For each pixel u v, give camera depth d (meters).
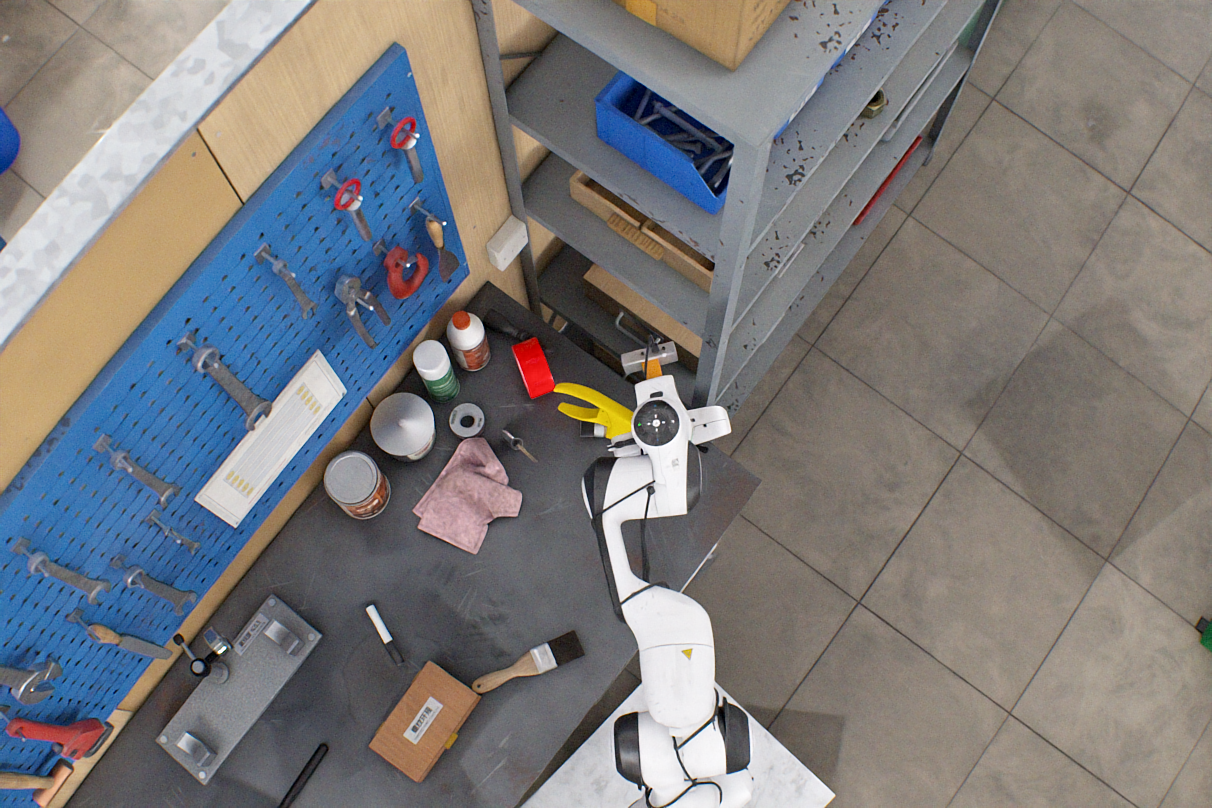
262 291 1.809
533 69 2.099
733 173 1.713
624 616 1.849
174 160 1.416
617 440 2.082
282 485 2.277
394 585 2.430
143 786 2.312
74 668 1.945
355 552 2.449
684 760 1.812
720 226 2.012
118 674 2.176
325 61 1.567
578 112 2.074
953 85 3.030
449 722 2.298
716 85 1.638
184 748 2.283
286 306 1.858
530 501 2.477
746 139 1.614
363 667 2.383
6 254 1.353
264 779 2.319
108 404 1.575
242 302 1.731
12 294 1.339
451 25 1.793
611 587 1.859
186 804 2.303
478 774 2.324
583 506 2.474
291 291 1.843
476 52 1.918
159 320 1.567
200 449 1.894
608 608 2.415
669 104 2.073
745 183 1.714
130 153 1.388
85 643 1.929
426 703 2.308
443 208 2.139
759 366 3.313
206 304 1.647
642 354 2.066
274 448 2.133
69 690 1.976
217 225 1.589
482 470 2.442
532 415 2.528
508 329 2.550
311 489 2.482
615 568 1.868
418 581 2.432
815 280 3.383
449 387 2.470
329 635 2.401
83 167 1.384
